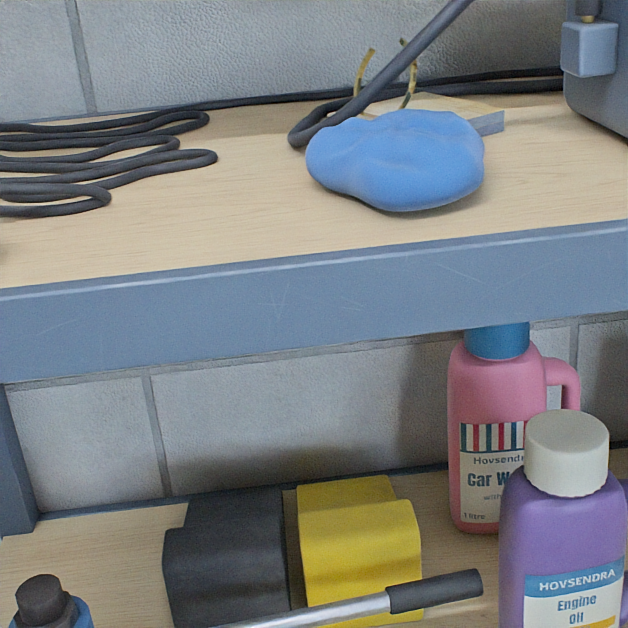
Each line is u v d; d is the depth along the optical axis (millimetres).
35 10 722
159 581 825
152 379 882
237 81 762
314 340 429
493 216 450
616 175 493
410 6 749
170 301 412
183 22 737
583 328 904
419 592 668
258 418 914
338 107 678
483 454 801
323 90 762
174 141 619
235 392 898
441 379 915
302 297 418
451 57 771
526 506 611
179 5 731
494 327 748
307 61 760
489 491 820
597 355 920
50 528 910
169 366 877
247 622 656
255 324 422
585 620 650
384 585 731
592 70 520
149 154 599
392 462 955
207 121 682
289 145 609
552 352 913
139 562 851
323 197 500
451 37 763
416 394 920
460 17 757
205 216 487
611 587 642
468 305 429
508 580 651
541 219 440
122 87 755
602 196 463
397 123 494
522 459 805
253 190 523
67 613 607
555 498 609
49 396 879
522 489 623
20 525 900
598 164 513
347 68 766
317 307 421
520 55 776
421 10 751
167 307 414
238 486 949
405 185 439
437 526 863
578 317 898
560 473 594
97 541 885
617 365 928
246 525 735
